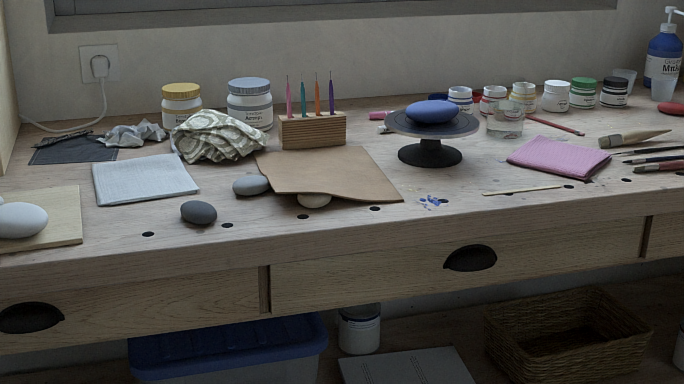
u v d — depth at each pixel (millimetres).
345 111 1743
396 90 1880
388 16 1815
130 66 1675
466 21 1863
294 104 1792
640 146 1539
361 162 1424
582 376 1825
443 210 1235
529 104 1731
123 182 1321
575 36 1966
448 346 1910
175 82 1717
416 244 1222
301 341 1536
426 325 2043
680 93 1928
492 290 2202
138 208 1232
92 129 1573
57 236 1113
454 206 1251
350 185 1314
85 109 1682
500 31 1900
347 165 1409
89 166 1406
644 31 2020
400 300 2122
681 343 1835
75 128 1601
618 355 1776
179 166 1388
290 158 1444
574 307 1987
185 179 1334
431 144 1438
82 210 1222
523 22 1908
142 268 1103
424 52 1863
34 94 1638
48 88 1642
